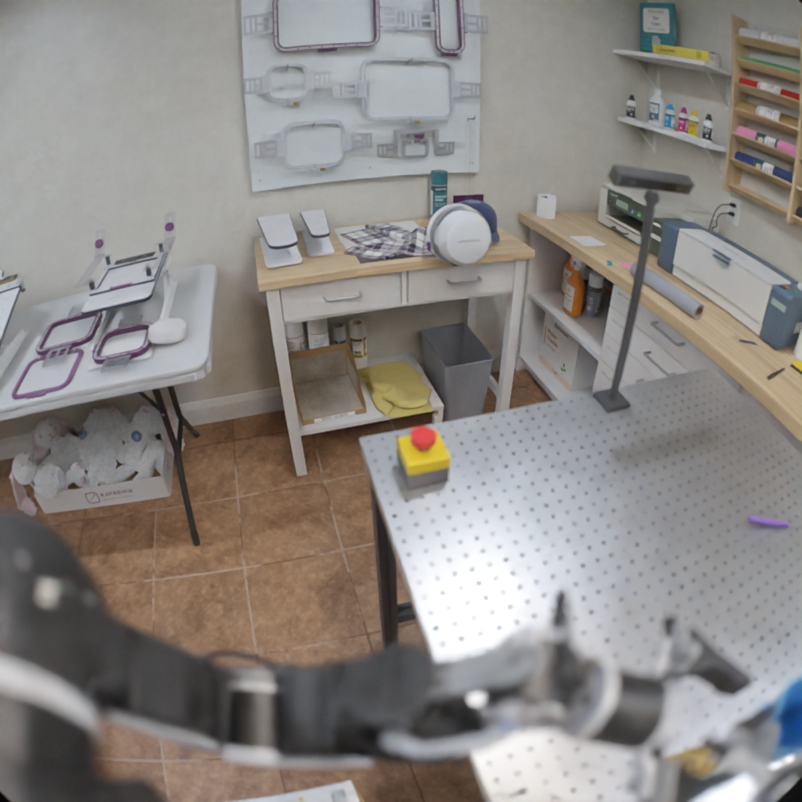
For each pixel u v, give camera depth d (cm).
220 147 158.7
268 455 202.9
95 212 155.8
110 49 122.7
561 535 71.2
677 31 147.5
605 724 23.2
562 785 40.2
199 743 25.4
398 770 102.2
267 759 28.5
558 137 189.1
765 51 108.4
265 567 158.1
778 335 109.2
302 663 129.6
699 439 86.7
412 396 196.8
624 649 54.4
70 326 143.0
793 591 55.3
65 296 168.8
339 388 202.9
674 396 98.3
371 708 26.2
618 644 55.1
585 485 79.3
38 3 97.8
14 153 129.5
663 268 154.0
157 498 181.9
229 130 156.1
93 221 157.4
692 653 27.4
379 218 191.7
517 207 203.8
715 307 132.7
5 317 121.4
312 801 61.6
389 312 216.4
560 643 26.6
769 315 111.4
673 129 163.6
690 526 69.9
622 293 155.1
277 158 165.0
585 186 205.5
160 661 24.6
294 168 165.8
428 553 69.9
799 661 45.1
